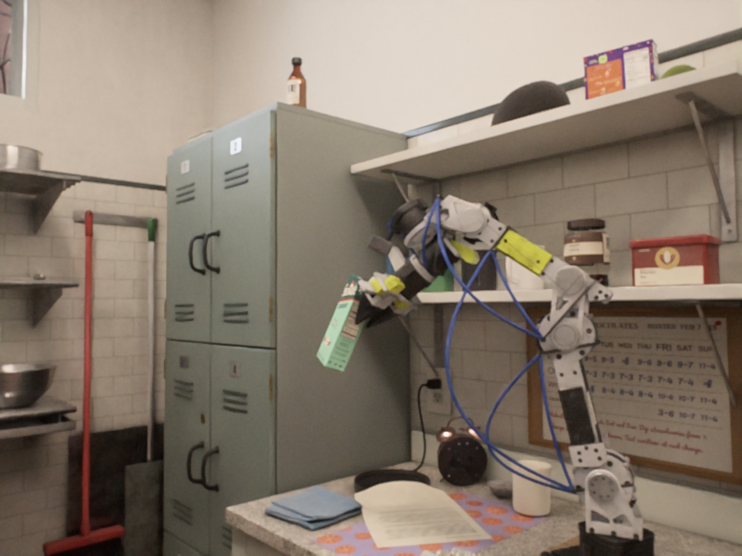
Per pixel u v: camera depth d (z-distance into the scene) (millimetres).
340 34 2003
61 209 2242
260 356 1440
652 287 984
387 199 1684
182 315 1767
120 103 2405
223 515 1550
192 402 1702
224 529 1540
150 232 2417
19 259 2142
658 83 986
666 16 1211
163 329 2481
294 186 1474
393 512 1247
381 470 1497
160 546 1837
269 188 1432
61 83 2262
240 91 2493
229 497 1530
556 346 926
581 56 1347
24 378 1857
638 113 1091
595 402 1279
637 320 1218
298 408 1452
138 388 2402
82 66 2315
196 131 2620
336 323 1117
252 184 1491
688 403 1141
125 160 2408
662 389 1177
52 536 2172
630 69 1151
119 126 2399
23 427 1935
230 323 1553
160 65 2524
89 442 2203
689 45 1172
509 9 1497
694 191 1161
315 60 2104
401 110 1774
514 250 963
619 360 1243
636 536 866
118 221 2373
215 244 1627
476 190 1557
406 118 1758
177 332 1789
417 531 1142
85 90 2318
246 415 1480
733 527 1077
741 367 1077
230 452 1533
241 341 1508
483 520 1200
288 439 1429
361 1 1926
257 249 1464
